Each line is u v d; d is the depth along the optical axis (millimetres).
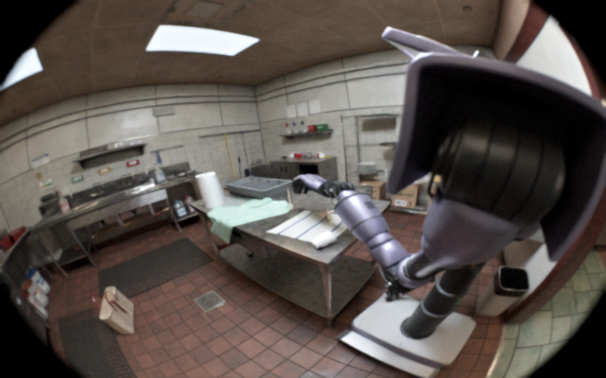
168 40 1094
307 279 1265
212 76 2626
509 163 95
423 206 2625
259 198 1409
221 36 1344
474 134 115
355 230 634
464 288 440
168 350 639
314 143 3436
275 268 1419
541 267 502
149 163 2544
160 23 738
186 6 629
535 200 80
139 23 596
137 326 783
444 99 195
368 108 2591
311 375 573
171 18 730
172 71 1949
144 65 1443
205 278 1573
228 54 1875
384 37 291
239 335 920
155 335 755
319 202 1256
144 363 414
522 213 93
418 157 196
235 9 874
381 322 772
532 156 79
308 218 1032
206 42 1400
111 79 1379
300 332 962
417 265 332
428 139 198
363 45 1881
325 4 921
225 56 1925
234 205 1326
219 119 3361
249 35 1453
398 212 2688
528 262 702
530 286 516
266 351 785
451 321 624
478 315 720
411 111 147
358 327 767
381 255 540
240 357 712
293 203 1279
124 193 2184
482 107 166
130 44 856
